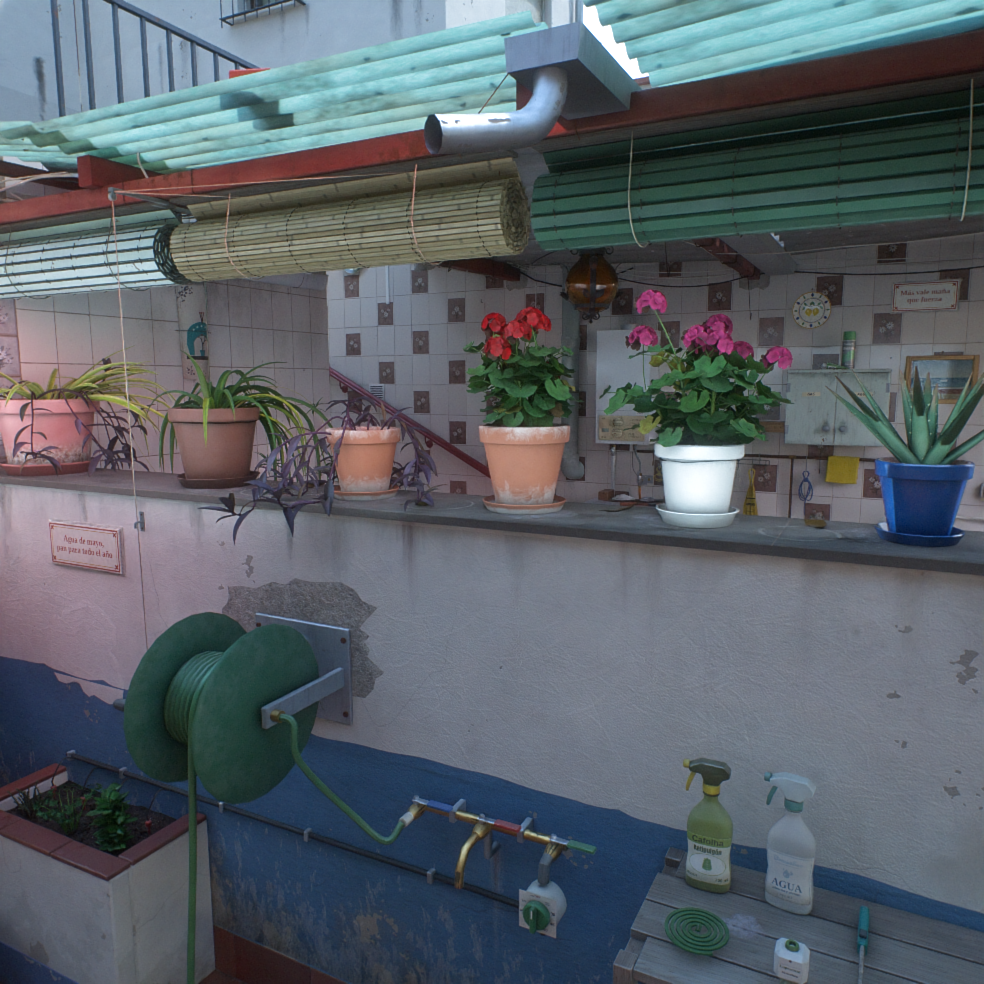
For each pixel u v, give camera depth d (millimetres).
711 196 1587
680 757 1632
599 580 1666
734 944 1372
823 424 4113
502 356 1729
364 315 5604
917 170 1412
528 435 1765
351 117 2072
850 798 1485
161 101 1919
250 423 2312
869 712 1450
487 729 1844
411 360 5470
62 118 2078
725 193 1572
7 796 2458
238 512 2128
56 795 2537
